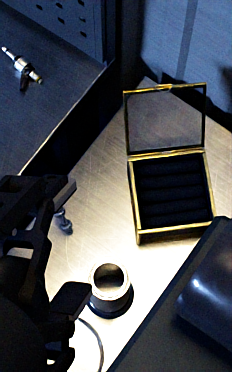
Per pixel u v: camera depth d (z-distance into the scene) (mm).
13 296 395
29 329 369
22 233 421
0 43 1004
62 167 1781
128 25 940
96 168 942
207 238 779
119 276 884
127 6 894
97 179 938
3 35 1008
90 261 902
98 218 921
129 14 915
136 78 1095
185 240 911
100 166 943
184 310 669
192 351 738
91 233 914
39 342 373
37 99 975
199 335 744
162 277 896
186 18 847
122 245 909
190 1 811
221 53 875
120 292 790
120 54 1011
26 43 1003
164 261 903
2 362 344
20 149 951
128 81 1099
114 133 959
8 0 987
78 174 940
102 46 926
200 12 827
